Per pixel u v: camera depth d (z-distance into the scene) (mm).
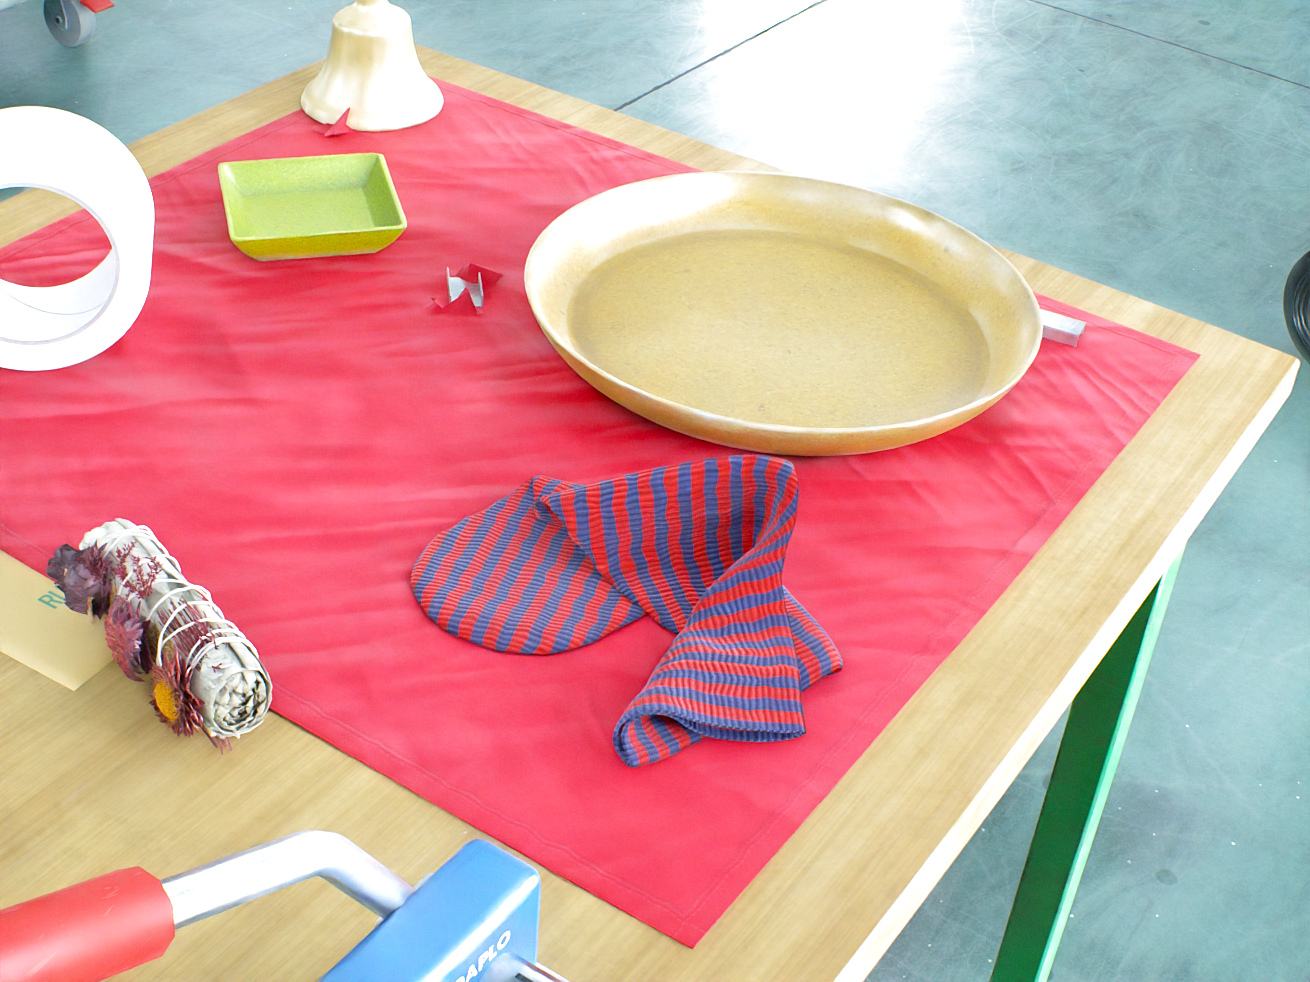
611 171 1012
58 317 817
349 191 958
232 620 685
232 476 757
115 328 806
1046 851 1085
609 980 563
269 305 871
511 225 953
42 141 761
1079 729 1028
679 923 582
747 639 679
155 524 727
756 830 618
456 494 760
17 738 626
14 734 628
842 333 873
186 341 840
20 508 729
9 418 780
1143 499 795
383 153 1011
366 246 906
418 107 1042
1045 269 960
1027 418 839
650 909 586
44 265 888
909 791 639
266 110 1050
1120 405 854
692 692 649
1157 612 971
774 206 955
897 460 803
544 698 663
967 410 783
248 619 686
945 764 652
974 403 786
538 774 632
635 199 933
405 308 877
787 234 951
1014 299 881
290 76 1091
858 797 635
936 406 827
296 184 953
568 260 895
